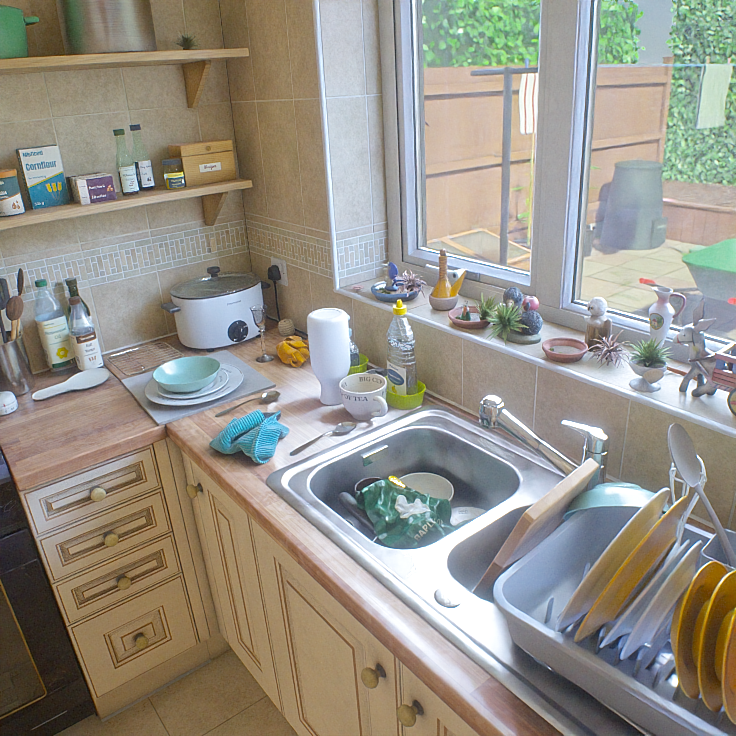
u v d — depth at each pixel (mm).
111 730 1792
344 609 1115
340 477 1414
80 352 1831
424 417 1546
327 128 1686
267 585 1413
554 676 856
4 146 1683
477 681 854
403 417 1534
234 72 1964
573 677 818
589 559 1044
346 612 1112
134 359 1928
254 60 1853
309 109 1709
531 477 1293
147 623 1749
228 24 1909
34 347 1890
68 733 1785
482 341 1445
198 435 1514
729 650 756
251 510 1256
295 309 2100
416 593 1013
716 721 751
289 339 1944
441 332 1552
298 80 1709
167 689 1918
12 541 1458
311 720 1468
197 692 1905
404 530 1266
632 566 759
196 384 1632
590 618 775
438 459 1516
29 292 1836
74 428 1576
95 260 1927
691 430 1095
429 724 989
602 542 1069
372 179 1829
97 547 1588
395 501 1338
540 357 1347
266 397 1669
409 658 909
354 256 1874
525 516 925
